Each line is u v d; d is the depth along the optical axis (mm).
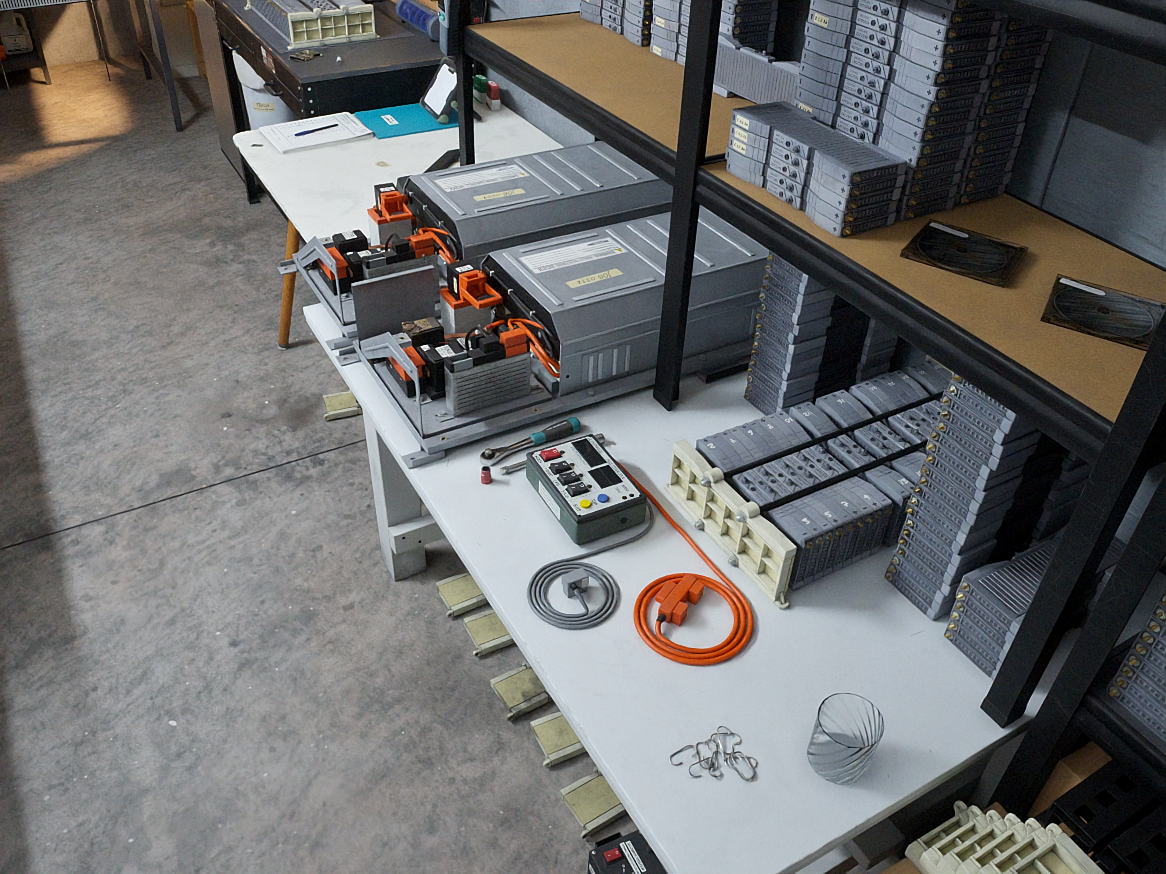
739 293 1856
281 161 2685
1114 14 867
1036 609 1147
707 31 1378
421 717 2137
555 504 1525
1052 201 1507
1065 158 1462
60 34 5666
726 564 1483
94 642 2268
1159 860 1045
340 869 1850
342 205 2464
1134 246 1405
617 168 2225
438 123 2937
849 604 1424
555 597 1418
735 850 1111
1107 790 1117
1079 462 1351
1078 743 1770
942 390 1707
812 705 1278
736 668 1324
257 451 2859
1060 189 1486
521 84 1948
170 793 1963
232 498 2691
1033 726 1204
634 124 1661
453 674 2235
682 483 1589
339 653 2272
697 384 1869
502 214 2023
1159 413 936
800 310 1619
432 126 2916
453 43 2128
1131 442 972
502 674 2206
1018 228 1381
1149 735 1080
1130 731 1083
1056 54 1411
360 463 2830
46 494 2677
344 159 2707
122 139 4799
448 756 2061
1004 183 1458
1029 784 1238
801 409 1632
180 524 2600
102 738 2060
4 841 1860
